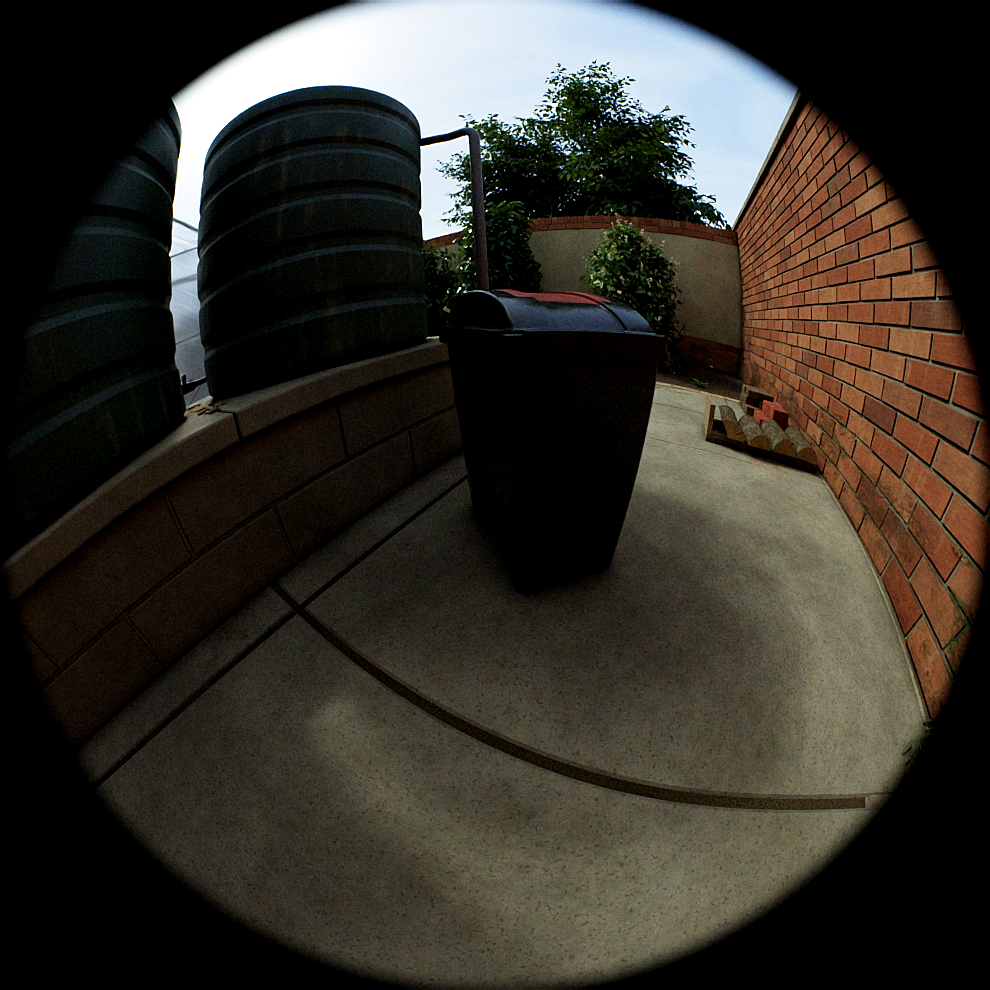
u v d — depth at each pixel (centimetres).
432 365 96.6
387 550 73.9
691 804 21.9
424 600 60.7
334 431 72.1
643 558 66.5
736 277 240.9
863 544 51.6
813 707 25.3
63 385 14.6
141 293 28.0
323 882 13.4
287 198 45.0
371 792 27.8
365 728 37.0
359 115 38.7
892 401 37.2
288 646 48.7
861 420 57.1
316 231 53.6
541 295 45.9
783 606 46.3
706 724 32.1
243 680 39.9
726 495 84.9
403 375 87.2
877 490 47.0
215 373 64.8
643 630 50.6
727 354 293.9
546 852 20.5
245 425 49.9
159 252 29.1
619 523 59.0
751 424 114.3
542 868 18.4
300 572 66.8
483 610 58.2
